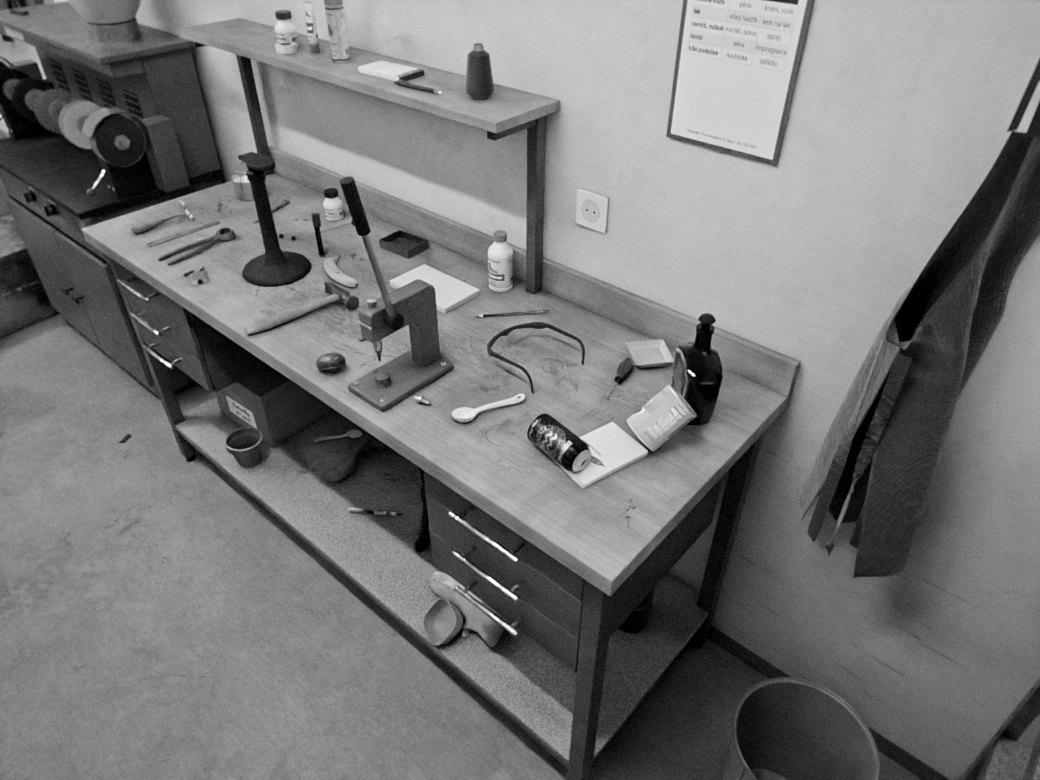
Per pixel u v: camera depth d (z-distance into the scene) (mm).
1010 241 1089
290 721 1878
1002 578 1388
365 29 1861
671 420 1306
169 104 2435
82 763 1792
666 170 1467
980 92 1061
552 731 1676
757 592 1854
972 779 1519
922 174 1161
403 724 1872
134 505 2469
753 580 1843
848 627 1704
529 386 1519
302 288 1835
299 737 1845
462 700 1924
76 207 2396
